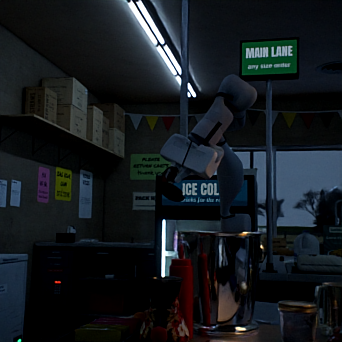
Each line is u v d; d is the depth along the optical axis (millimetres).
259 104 8902
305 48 6417
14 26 5877
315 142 8672
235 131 8927
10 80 6017
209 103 9059
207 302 1300
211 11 5363
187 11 3953
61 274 6488
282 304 1243
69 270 6475
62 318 6427
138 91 8497
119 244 6360
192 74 7520
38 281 6531
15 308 4818
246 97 1484
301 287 3037
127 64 7113
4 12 5510
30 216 6474
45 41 6314
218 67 7182
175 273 1255
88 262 6883
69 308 6424
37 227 6662
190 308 1254
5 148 5890
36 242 6636
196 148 1461
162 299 1057
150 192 9080
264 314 1825
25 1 5229
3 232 5846
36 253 6553
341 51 6522
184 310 1244
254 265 1327
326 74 7465
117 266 6975
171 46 6388
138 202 9099
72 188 7799
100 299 6450
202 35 6016
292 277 3051
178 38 6120
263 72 3241
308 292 3027
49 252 6545
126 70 7383
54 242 6736
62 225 7434
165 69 7305
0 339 4571
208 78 7707
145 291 6259
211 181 3197
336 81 7808
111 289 6788
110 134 8349
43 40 6282
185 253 1354
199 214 3190
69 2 5219
